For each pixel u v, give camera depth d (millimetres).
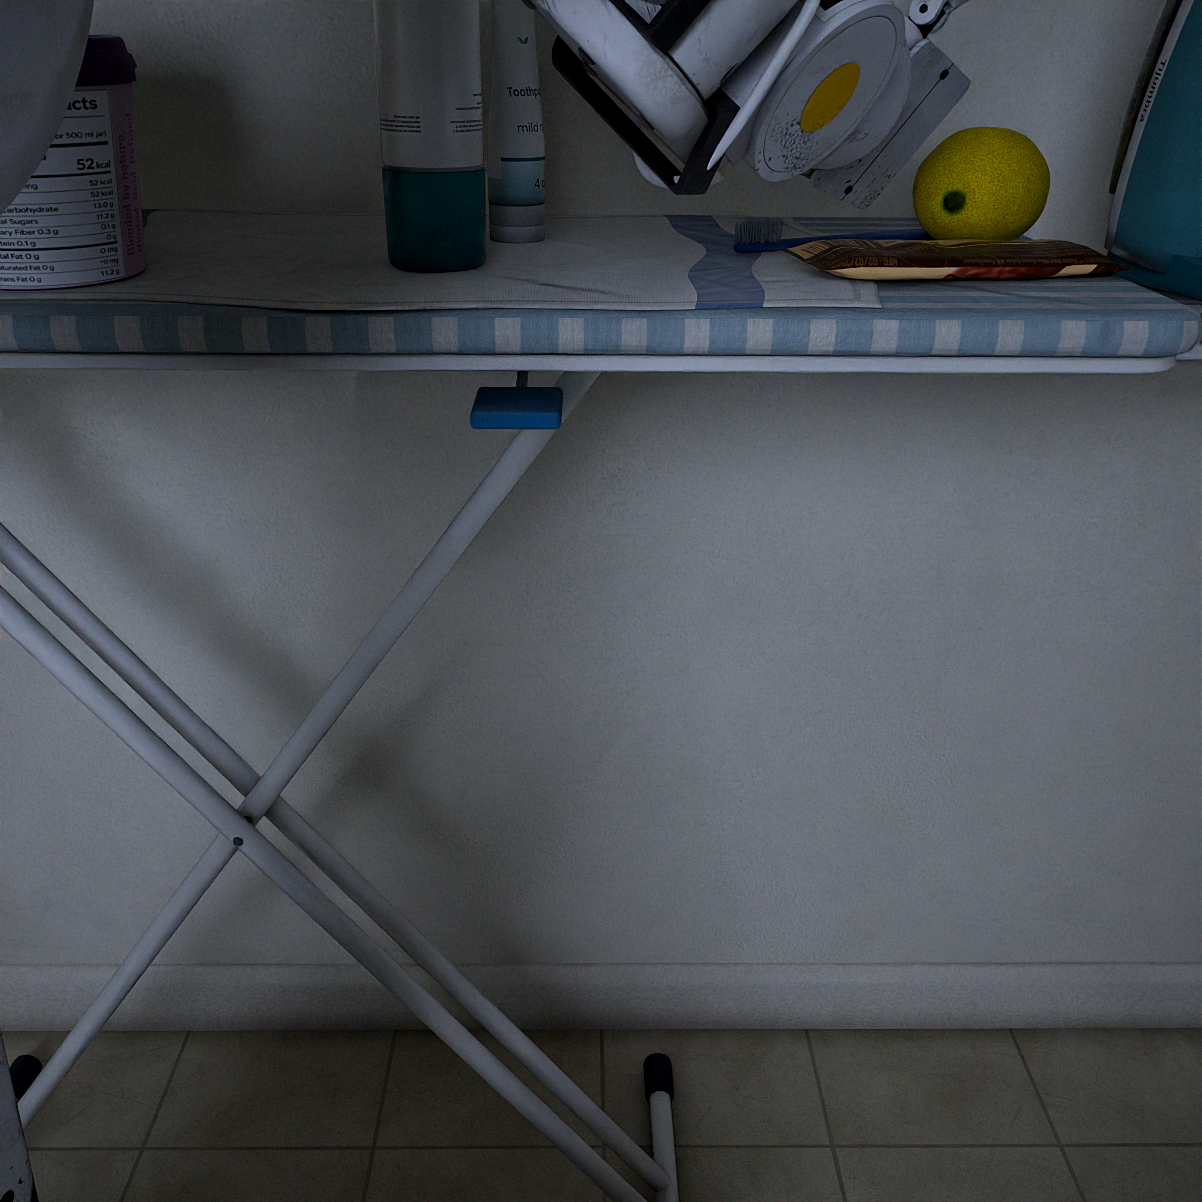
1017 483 1047
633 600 1093
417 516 1055
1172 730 1160
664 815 1197
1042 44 895
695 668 1124
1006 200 681
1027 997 1292
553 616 1099
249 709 1139
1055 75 904
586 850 1215
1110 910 1256
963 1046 1287
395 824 1198
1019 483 1047
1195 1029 1312
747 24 378
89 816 1190
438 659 1117
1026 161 683
